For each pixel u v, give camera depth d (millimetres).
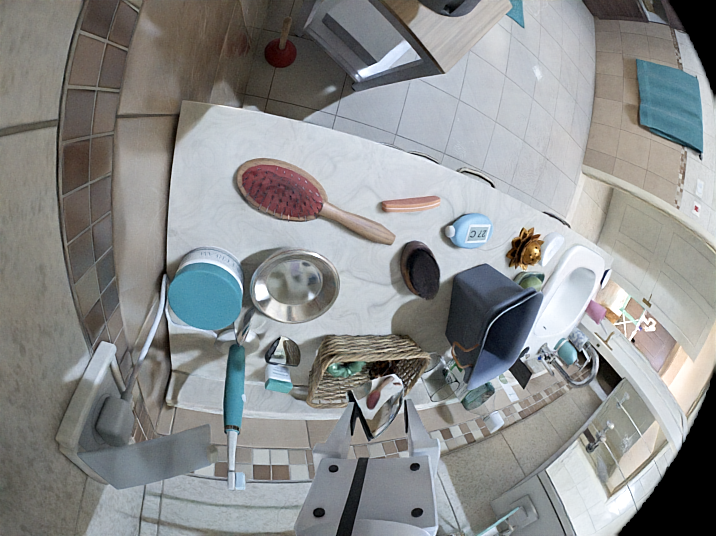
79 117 115
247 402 445
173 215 337
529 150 1258
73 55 88
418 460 113
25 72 59
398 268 413
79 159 127
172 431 355
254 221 354
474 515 234
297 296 376
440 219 386
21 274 85
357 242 384
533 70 1037
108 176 171
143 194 252
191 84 313
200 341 432
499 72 1050
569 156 1306
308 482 327
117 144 172
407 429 174
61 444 90
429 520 65
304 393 495
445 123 1159
